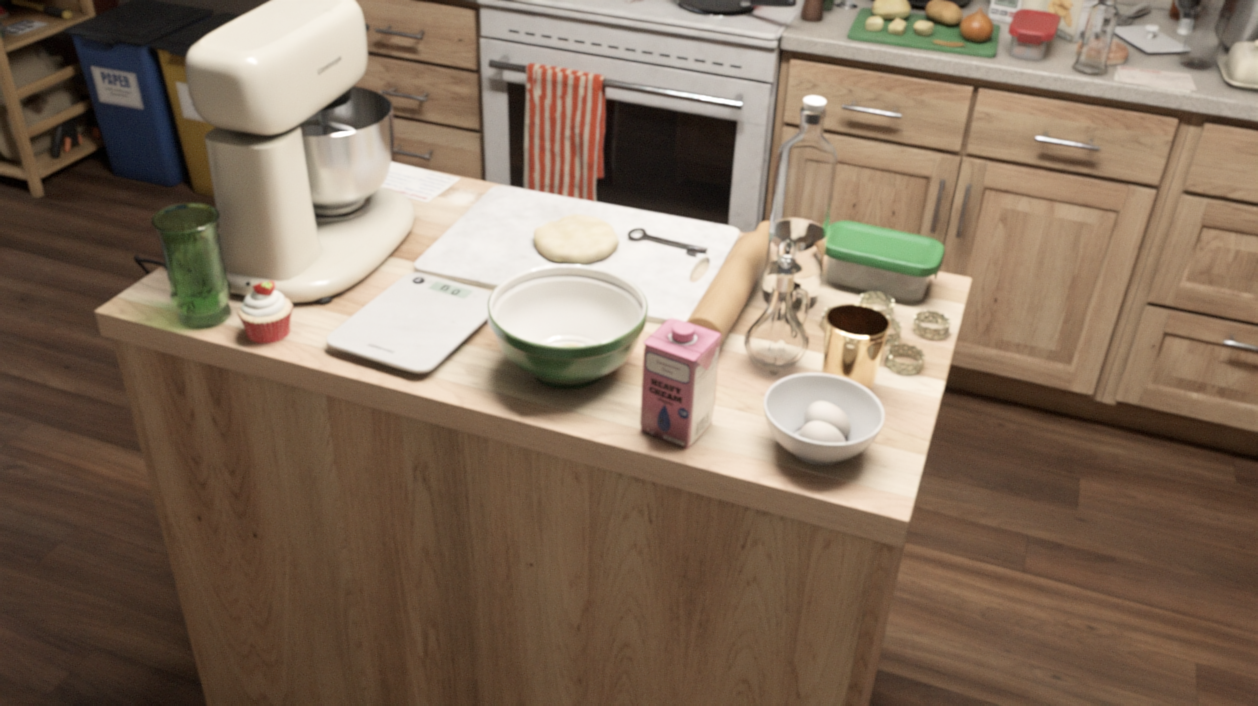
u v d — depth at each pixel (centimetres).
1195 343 270.5
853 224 170.8
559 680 163.8
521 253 171.6
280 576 174.3
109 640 226.9
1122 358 280.2
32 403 289.6
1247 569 255.1
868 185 278.0
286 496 163.8
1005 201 268.5
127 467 270.4
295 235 156.9
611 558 147.2
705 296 155.3
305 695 189.0
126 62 368.1
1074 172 261.1
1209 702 223.7
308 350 150.3
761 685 149.7
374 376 145.9
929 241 167.3
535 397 143.4
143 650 225.1
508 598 158.4
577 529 146.7
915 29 261.8
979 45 258.8
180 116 372.6
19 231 363.2
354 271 162.3
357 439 152.4
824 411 134.9
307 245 160.3
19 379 297.8
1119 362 281.0
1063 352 283.0
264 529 169.6
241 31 148.1
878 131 270.0
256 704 195.8
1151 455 288.0
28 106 387.1
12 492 261.8
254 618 182.6
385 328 152.0
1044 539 260.9
